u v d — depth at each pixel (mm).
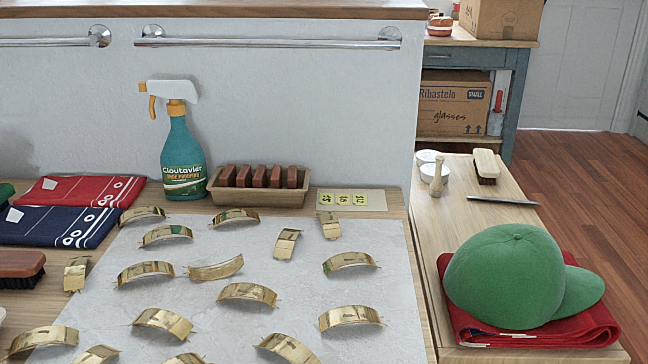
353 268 754
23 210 877
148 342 613
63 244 787
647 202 2522
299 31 882
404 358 595
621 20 3096
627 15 3081
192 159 903
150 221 868
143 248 794
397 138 965
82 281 698
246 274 738
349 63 904
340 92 929
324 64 906
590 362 754
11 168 1024
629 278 1959
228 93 937
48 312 658
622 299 1845
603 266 2031
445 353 762
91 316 652
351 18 858
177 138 887
